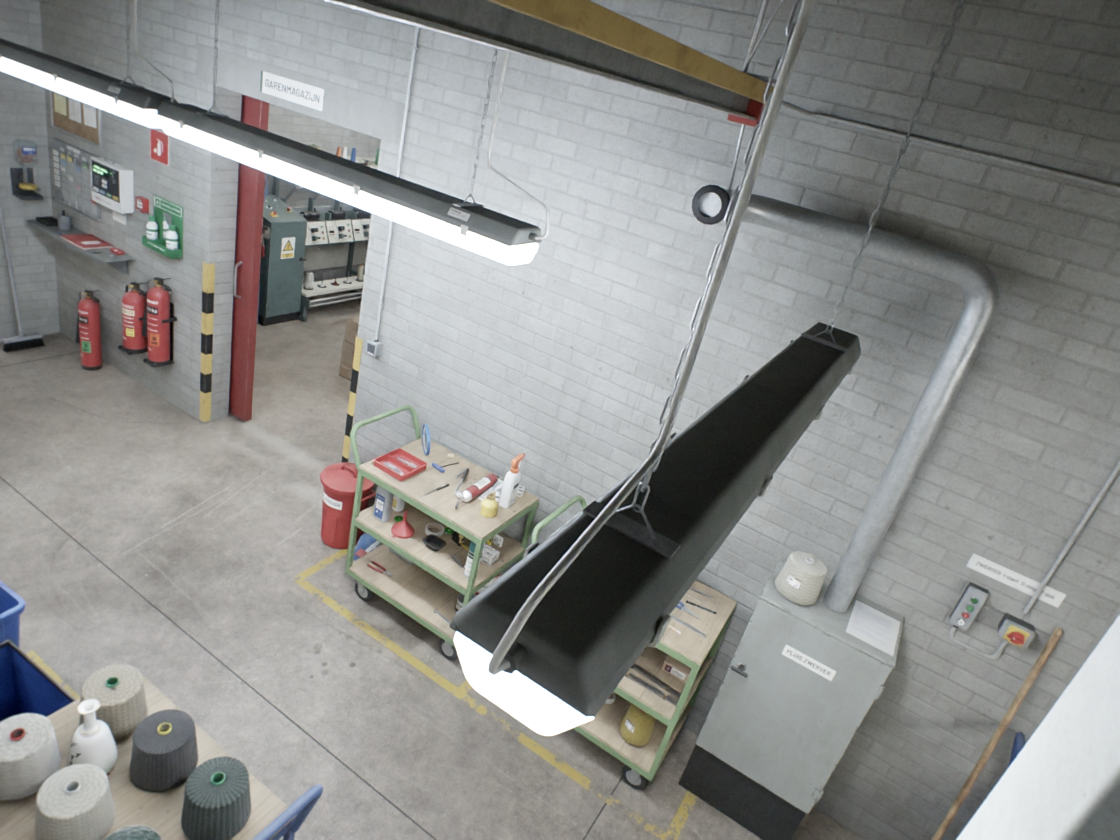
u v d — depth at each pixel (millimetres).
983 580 2679
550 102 3090
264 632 3519
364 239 7719
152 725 2032
